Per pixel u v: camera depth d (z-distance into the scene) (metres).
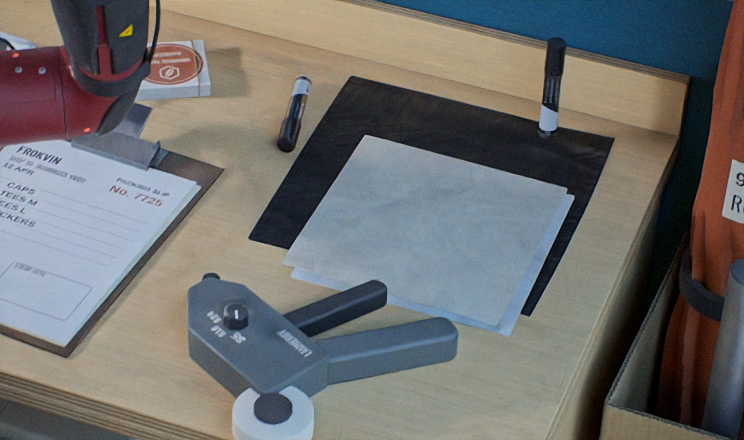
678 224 2.422
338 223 2.189
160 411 1.981
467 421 1.983
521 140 2.308
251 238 2.171
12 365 2.021
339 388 2.011
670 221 2.423
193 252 2.153
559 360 2.049
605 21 2.293
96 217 2.181
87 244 2.149
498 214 2.207
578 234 2.193
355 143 2.296
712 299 2.221
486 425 1.980
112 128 1.958
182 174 2.243
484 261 2.150
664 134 2.326
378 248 2.161
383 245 2.164
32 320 2.061
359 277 2.127
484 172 2.260
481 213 2.208
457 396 2.008
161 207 2.196
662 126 2.322
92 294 2.092
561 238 2.186
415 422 1.980
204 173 2.246
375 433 1.968
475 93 2.373
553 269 2.149
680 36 2.270
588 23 2.302
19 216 2.178
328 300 2.057
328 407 1.992
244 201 2.217
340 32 2.404
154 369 2.023
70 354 2.035
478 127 2.323
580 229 2.199
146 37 1.870
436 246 2.166
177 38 2.435
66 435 2.204
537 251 2.166
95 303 2.082
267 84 2.374
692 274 2.238
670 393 2.375
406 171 2.257
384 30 2.380
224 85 2.370
